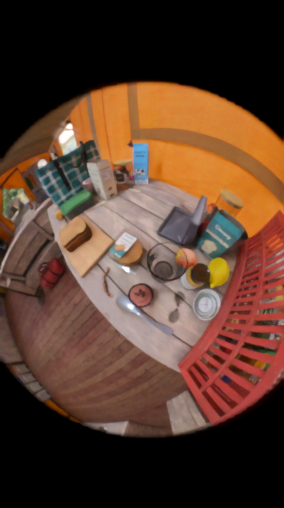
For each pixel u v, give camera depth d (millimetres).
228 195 236
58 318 911
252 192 244
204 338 208
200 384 86
